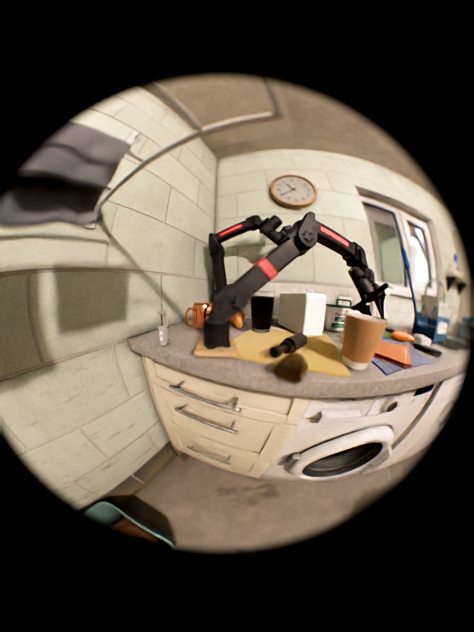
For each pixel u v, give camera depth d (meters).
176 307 0.610
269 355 0.304
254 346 0.362
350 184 0.389
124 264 0.356
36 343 0.129
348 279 0.579
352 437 0.178
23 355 0.088
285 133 0.312
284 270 0.732
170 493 0.261
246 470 0.367
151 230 0.421
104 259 0.291
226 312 0.295
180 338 0.420
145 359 0.430
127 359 0.389
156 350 0.332
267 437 0.296
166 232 0.490
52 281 0.165
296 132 0.267
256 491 0.296
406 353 0.149
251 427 0.303
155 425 0.470
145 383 0.453
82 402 0.216
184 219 0.570
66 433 0.125
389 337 0.307
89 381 0.255
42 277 0.138
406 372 0.106
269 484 0.333
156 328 0.509
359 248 0.286
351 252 0.290
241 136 0.427
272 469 0.334
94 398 0.256
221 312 0.291
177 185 0.465
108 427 0.267
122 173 0.223
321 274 0.647
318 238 0.302
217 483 0.374
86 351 0.262
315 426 0.254
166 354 0.318
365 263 0.284
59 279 0.182
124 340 0.383
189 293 0.689
